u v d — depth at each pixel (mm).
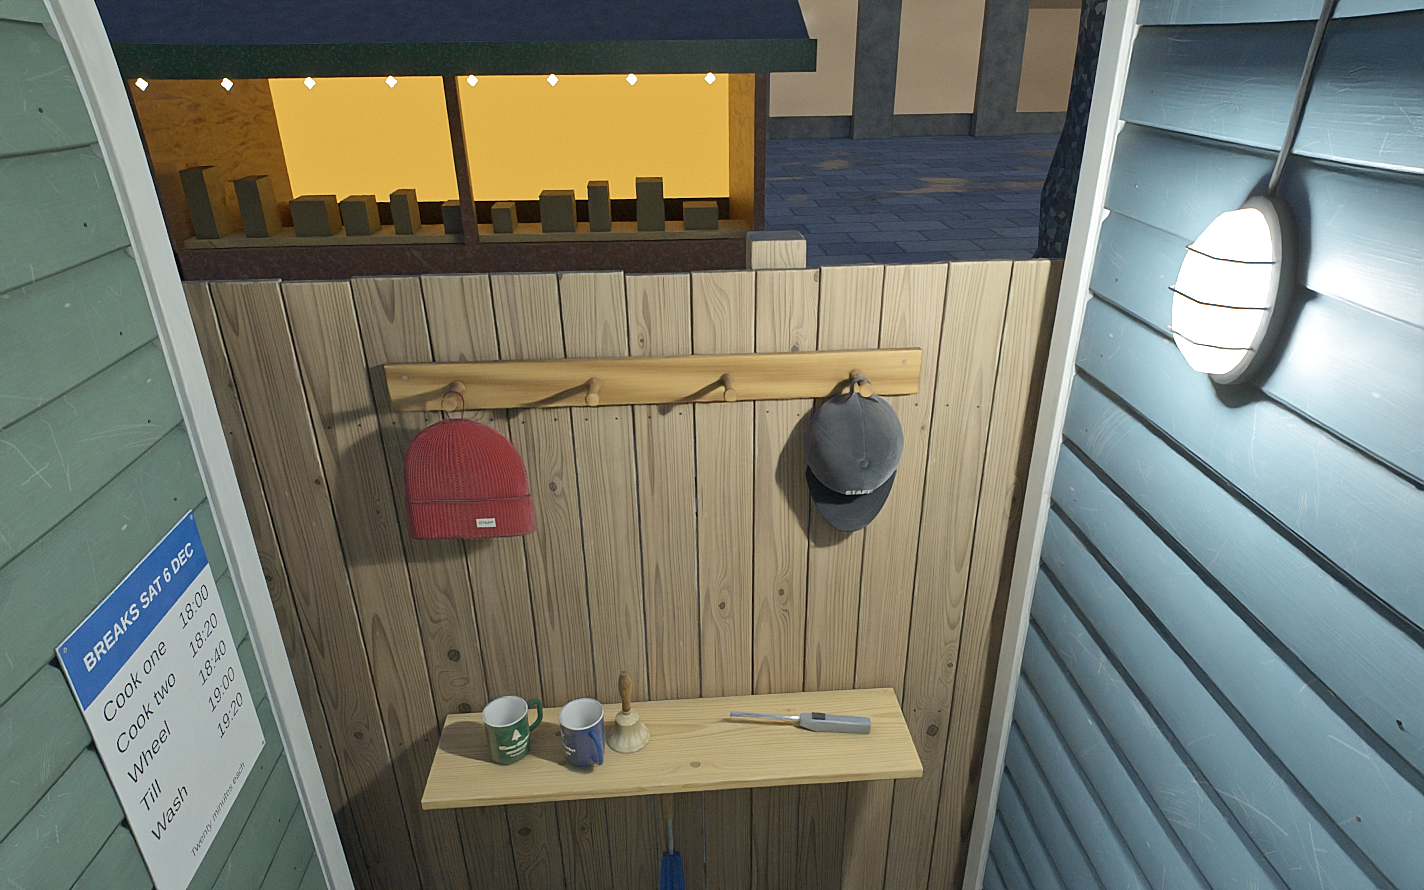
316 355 1397
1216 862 1044
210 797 1195
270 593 1582
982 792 1816
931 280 1423
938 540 1646
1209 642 1042
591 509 1558
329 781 1786
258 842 1333
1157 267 1121
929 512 1617
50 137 946
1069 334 1344
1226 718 1016
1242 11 939
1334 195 823
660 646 1705
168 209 5704
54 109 956
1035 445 1481
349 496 1510
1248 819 981
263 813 1355
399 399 1420
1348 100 804
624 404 1474
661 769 1597
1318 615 863
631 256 6036
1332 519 840
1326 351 840
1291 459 893
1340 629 836
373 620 1625
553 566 1605
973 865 1891
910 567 1669
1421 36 738
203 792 1178
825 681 1775
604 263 6043
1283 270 871
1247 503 976
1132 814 1236
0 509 851
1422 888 771
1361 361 798
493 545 1576
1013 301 1448
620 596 1645
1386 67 766
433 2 5358
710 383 1449
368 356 1405
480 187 7777
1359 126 792
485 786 1565
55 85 962
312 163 7585
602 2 5415
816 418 1467
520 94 7475
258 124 7058
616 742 1640
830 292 1417
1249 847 988
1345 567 825
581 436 1494
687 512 1578
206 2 5275
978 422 1542
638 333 1422
